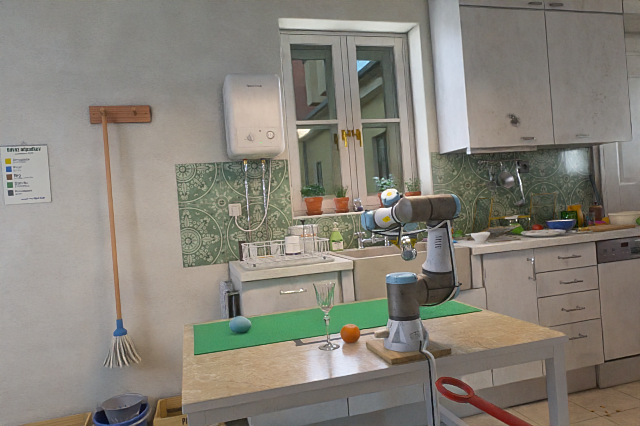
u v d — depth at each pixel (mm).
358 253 2665
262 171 2689
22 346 2348
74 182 2424
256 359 1369
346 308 1946
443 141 2953
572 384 2636
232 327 1652
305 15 2778
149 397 2508
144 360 2504
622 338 2656
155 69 2542
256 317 1908
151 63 2537
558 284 2542
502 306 2443
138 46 2520
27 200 2361
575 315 2569
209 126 2616
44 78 2394
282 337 1574
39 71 2388
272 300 2113
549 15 2858
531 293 2493
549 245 2505
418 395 2303
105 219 2462
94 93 2457
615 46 2994
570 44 2898
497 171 3120
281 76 2732
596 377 2685
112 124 2479
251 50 2687
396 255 2263
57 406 2387
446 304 1877
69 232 2414
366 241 2770
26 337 2354
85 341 2427
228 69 2649
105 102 2471
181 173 2567
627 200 3379
